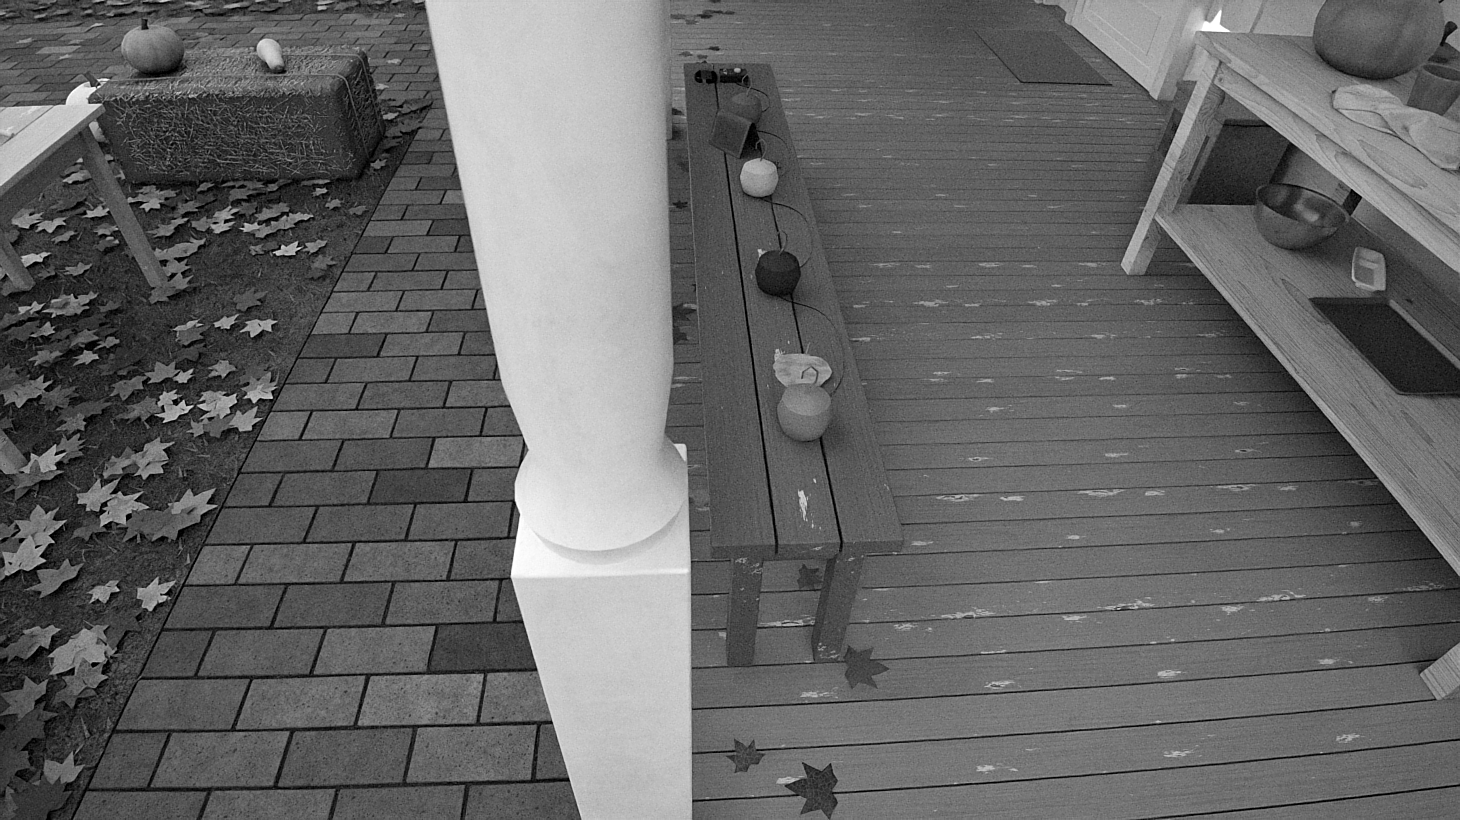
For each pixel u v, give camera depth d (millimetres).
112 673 1454
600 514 576
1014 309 2406
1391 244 2442
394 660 1503
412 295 2369
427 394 2052
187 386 2047
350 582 1632
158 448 1859
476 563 1674
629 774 877
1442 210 1423
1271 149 2780
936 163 3119
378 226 2657
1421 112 1629
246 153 2769
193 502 1744
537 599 624
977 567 1703
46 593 1554
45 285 2365
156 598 1566
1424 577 1706
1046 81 3816
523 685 1476
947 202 2886
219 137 2718
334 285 2398
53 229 2587
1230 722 1453
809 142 3219
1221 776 1377
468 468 1875
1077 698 1485
